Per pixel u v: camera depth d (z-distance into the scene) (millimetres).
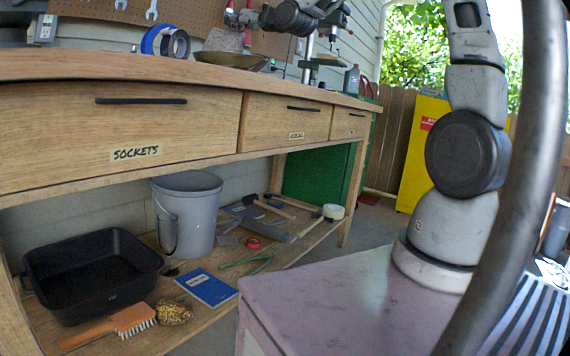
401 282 393
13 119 252
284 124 840
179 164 544
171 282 900
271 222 1515
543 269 1533
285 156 2017
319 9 567
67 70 268
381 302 344
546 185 96
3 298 252
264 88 627
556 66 82
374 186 3445
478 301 122
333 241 1891
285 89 700
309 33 624
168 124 497
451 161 369
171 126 504
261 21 646
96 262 887
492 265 118
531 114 99
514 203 109
